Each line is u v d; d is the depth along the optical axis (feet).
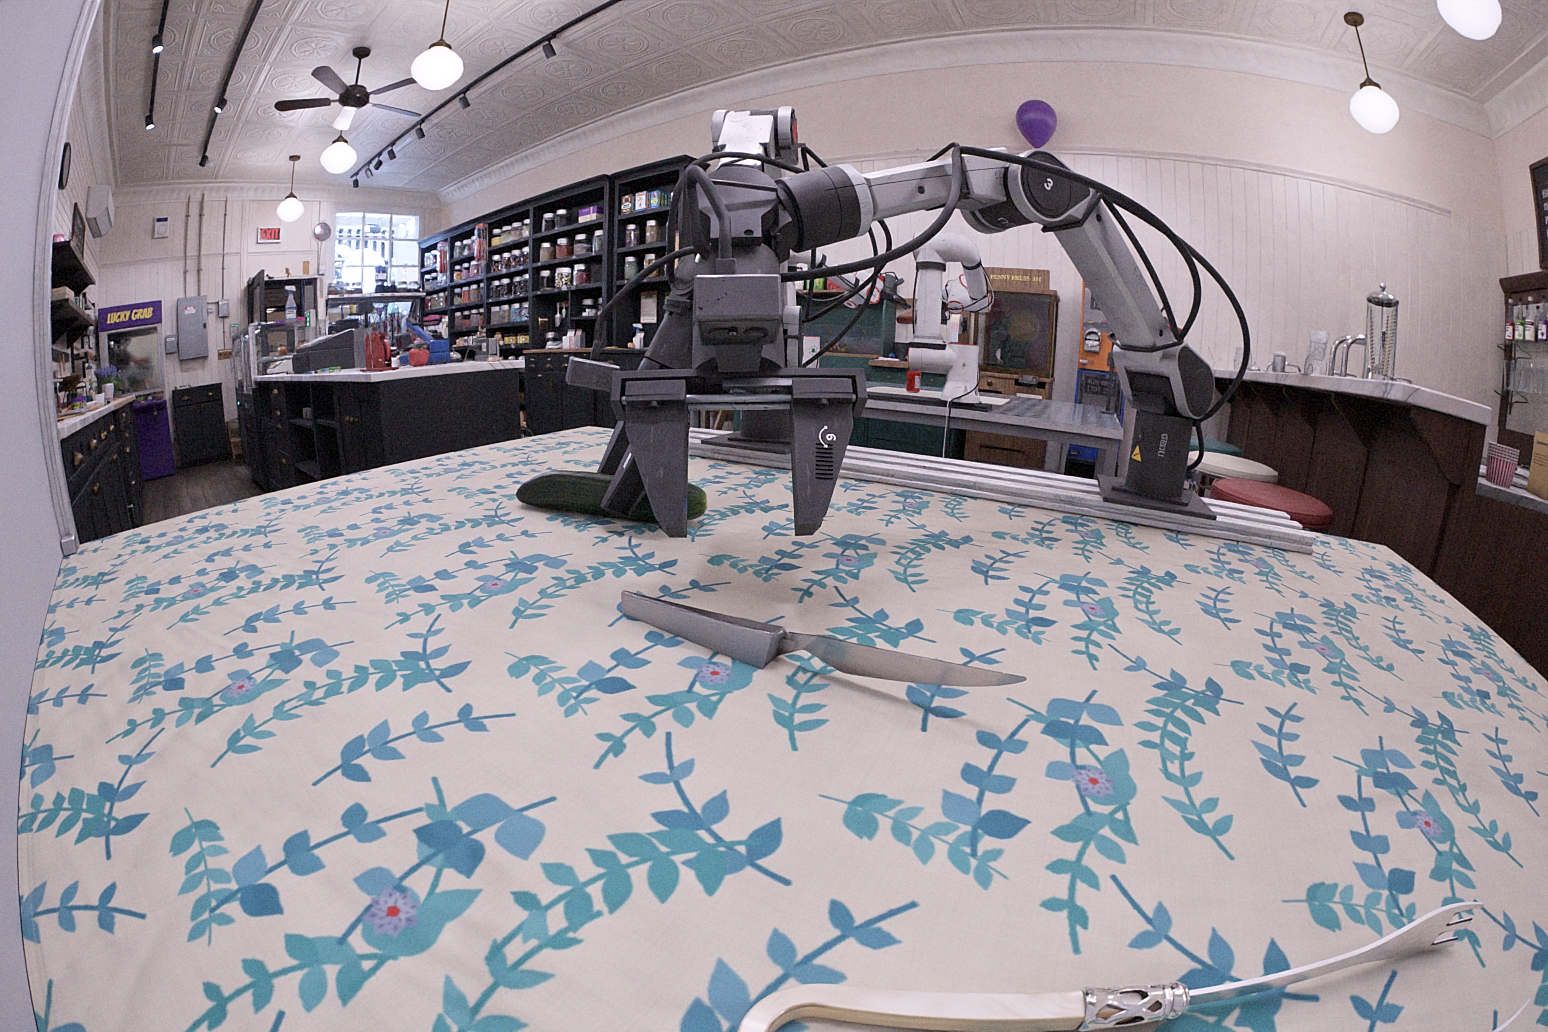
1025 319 9.943
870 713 0.795
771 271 1.136
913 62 10.381
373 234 22.169
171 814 0.406
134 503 7.333
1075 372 10.411
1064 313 10.262
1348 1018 0.171
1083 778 0.619
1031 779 0.632
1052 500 1.854
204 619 0.869
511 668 0.875
